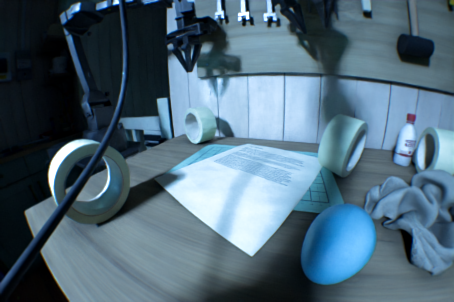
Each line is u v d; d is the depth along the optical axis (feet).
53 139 2.726
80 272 0.329
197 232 0.556
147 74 4.923
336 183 0.763
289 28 1.237
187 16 1.084
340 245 0.277
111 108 1.399
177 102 1.995
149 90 5.127
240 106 1.719
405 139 0.808
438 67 0.736
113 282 0.329
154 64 5.126
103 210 0.576
